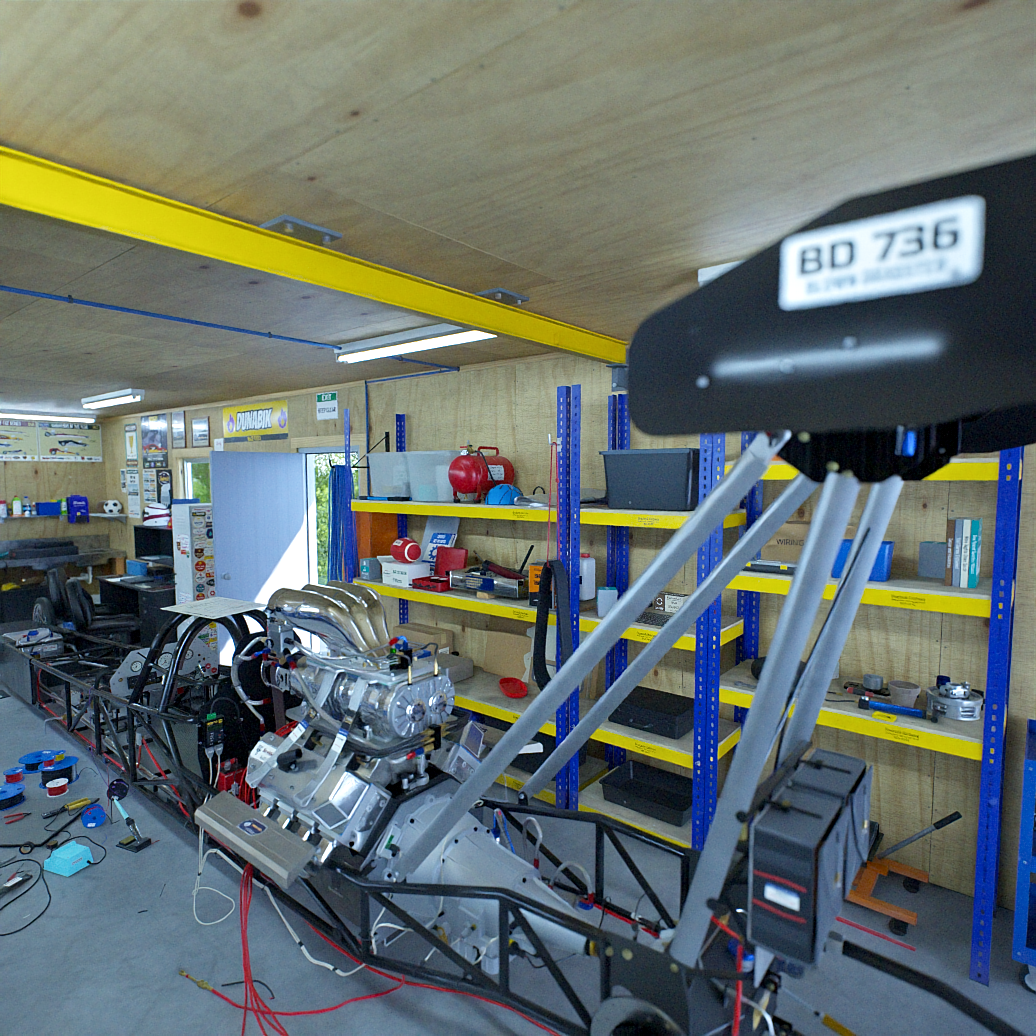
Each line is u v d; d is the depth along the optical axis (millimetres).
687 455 3013
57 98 1298
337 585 2638
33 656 4692
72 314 3046
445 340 3242
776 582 2721
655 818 3265
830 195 1755
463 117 1368
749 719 1275
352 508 4517
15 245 2130
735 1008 1416
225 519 5250
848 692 2798
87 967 2436
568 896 2123
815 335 786
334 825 2054
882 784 3012
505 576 4069
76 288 2621
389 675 2191
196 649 3654
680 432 904
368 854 2066
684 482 3040
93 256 2237
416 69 1206
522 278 2493
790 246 797
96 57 1171
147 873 3007
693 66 1198
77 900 2819
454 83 1249
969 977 2376
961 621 2777
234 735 2753
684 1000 1414
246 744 2785
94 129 1415
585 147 1494
